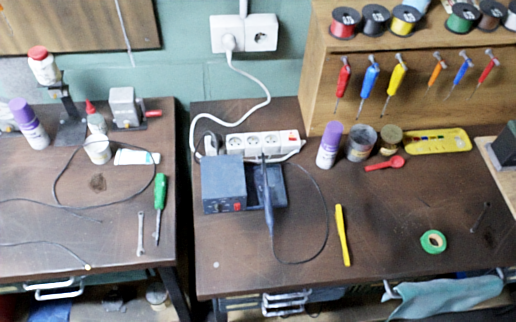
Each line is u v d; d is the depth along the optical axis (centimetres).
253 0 107.6
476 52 107.3
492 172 122.6
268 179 117.6
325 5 107.2
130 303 165.1
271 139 123.4
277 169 119.7
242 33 109.8
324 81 109.3
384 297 118.1
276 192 115.4
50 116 124.4
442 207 115.9
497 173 121.8
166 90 129.5
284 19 113.5
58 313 161.0
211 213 110.9
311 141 127.0
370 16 97.9
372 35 100.7
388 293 108.9
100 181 112.3
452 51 106.0
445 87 117.0
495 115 130.6
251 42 112.6
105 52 115.2
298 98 136.6
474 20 105.5
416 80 113.2
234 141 121.8
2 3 98.2
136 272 113.1
